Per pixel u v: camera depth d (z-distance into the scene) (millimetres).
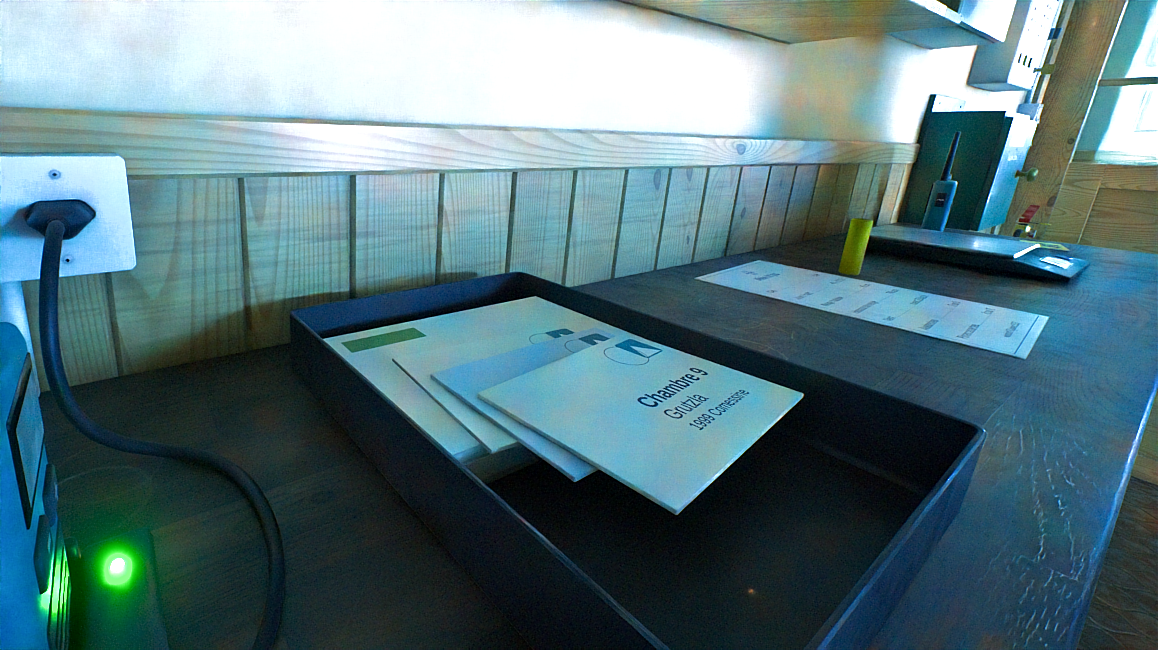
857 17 613
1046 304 618
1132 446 324
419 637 188
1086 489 281
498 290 502
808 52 830
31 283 335
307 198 424
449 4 457
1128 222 1660
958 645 191
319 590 206
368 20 420
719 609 199
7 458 107
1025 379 414
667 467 226
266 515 236
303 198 422
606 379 307
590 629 157
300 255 433
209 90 369
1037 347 482
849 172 1027
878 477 282
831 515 252
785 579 214
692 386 301
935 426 264
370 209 458
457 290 472
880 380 405
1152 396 392
